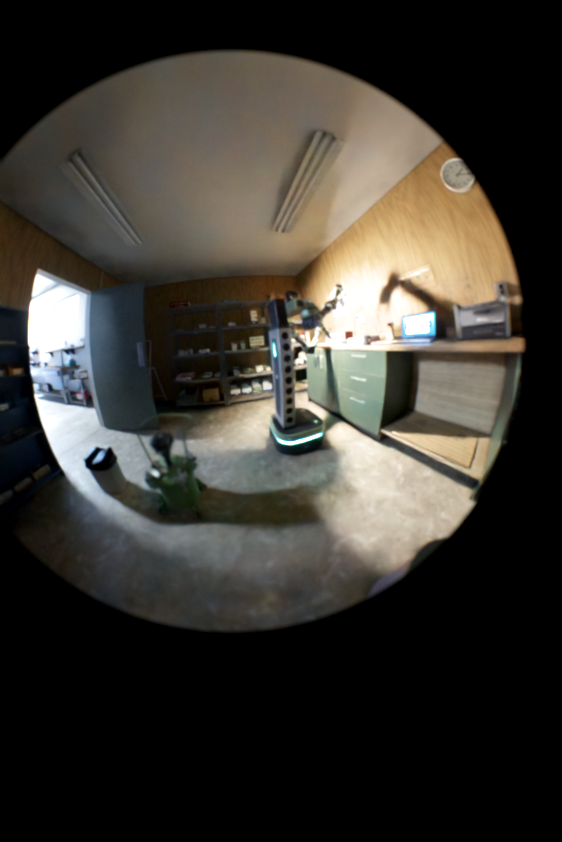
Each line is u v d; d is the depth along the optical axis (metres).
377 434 0.746
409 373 0.789
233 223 1.392
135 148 0.348
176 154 0.498
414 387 0.734
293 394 1.099
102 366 1.495
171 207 1.023
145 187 0.714
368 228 0.983
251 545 0.301
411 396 0.753
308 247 1.866
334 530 0.262
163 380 2.728
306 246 1.844
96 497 0.435
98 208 0.675
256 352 2.863
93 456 0.585
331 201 0.926
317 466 0.788
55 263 0.818
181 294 2.802
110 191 0.579
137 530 0.316
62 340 2.536
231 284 2.873
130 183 0.621
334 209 1.026
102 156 0.290
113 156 0.333
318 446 1.015
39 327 2.439
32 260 0.520
